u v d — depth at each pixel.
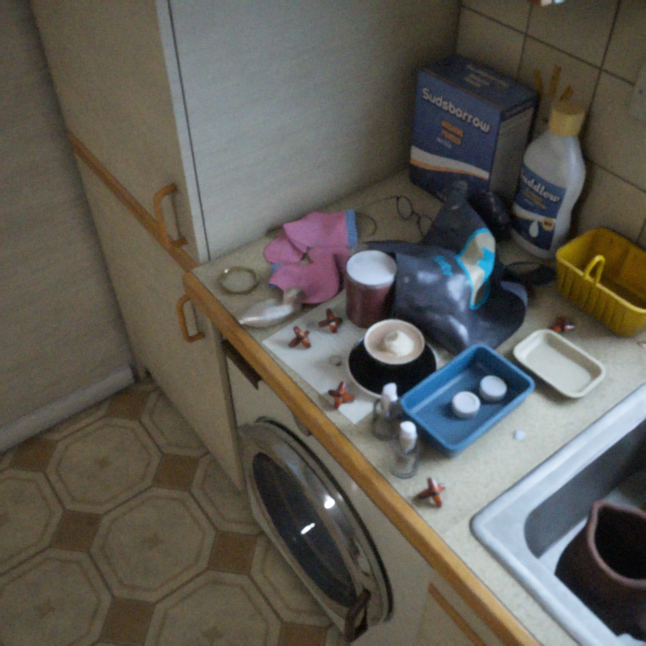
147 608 1.741
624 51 1.044
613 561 0.995
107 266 1.909
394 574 1.200
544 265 1.234
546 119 1.219
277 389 1.081
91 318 1.989
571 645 0.793
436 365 1.064
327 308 1.167
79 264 1.858
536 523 0.959
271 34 1.058
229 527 1.890
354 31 1.151
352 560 1.213
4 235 1.677
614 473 1.071
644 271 1.151
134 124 1.203
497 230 1.285
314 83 1.164
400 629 1.305
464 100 1.192
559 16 1.108
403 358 1.018
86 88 1.336
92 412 2.158
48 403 2.076
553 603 0.823
